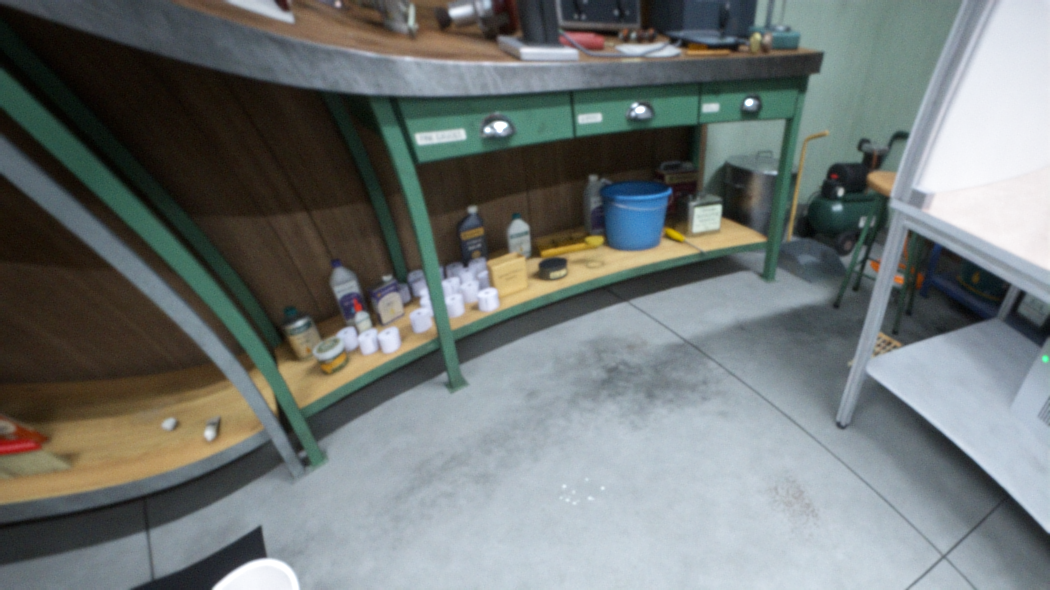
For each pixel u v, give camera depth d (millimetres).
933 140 826
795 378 1670
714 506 1359
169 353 1359
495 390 1585
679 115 1236
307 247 1375
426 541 1270
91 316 1258
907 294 2167
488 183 1569
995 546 1348
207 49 775
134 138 1140
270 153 1222
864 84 2122
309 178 1280
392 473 1391
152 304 1284
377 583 1200
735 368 1678
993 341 1580
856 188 2099
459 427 1491
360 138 1285
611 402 1558
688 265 2119
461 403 1551
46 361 1280
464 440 1461
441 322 1368
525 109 1024
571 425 1499
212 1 814
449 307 1465
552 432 1481
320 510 1317
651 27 1399
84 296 1235
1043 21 853
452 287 1545
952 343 1517
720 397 1591
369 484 1369
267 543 1251
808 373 1692
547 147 1585
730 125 1910
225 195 1228
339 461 1420
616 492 1370
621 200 1562
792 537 1319
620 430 1493
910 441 1547
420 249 1144
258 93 1170
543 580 1225
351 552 1244
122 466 1129
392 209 1443
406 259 1607
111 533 1249
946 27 1858
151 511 1301
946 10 1847
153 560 1204
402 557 1242
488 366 1657
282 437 1252
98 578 1165
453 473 1391
